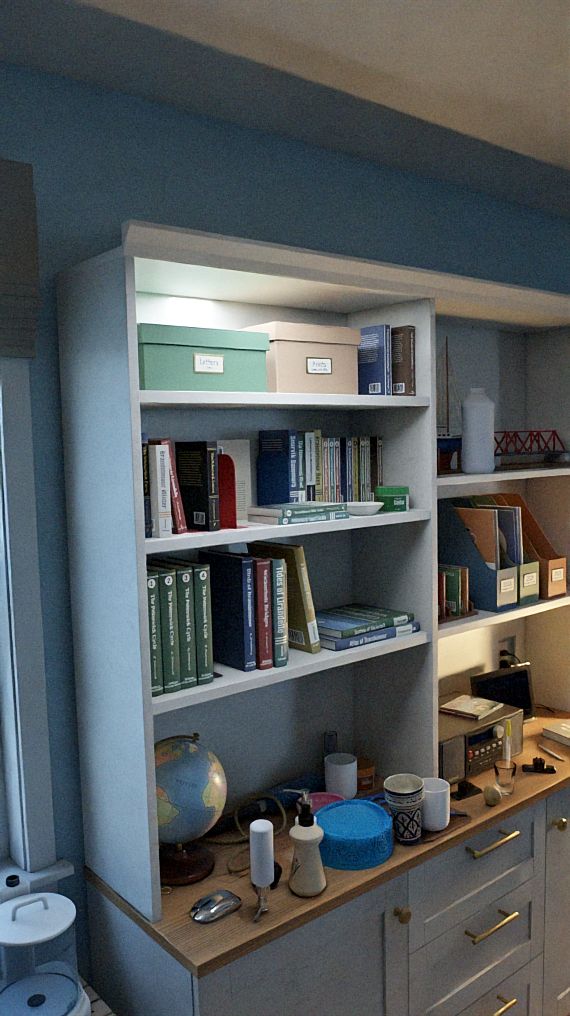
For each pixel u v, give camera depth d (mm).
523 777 2115
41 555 1649
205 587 1583
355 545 2157
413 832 1770
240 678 1634
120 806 1572
